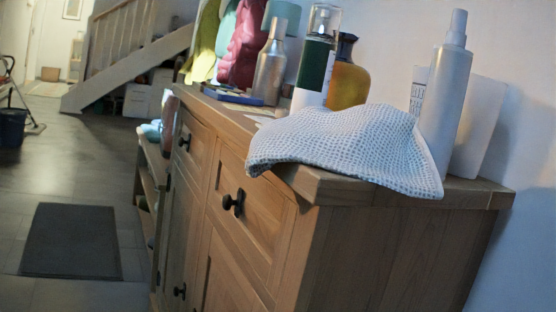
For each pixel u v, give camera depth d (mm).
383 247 483
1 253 1441
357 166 439
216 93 920
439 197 412
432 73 467
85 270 1516
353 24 1024
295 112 591
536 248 520
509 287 554
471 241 560
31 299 1234
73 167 2728
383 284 503
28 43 5829
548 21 518
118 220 2075
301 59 611
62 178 2466
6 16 4284
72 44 7171
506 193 531
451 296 580
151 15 4717
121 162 3105
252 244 584
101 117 4722
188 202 958
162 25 5763
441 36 739
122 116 5052
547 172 517
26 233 1666
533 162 542
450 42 456
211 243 765
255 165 479
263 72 1006
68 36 7364
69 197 2203
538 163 533
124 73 4795
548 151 518
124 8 5466
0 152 2646
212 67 2171
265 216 561
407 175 450
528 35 555
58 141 3293
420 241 509
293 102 623
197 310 827
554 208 500
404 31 841
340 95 659
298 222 466
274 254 515
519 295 534
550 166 513
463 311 630
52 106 4815
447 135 464
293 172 441
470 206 501
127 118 4982
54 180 2396
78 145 3309
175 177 1123
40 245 1594
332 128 533
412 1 819
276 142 462
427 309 563
